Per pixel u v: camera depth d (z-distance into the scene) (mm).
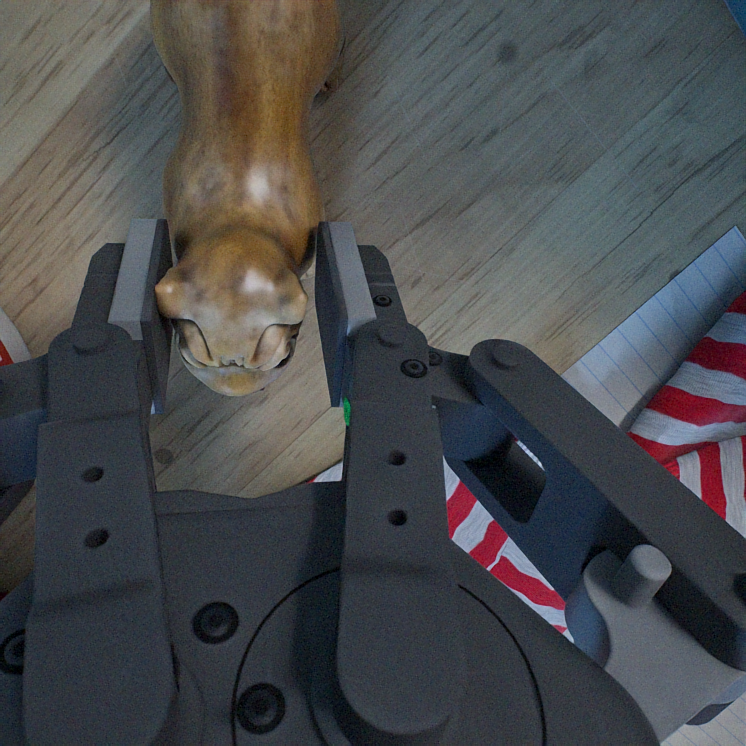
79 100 164
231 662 67
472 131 178
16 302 182
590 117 180
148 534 70
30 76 161
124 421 82
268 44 120
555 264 196
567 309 202
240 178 130
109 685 56
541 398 101
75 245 178
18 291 181
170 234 140
